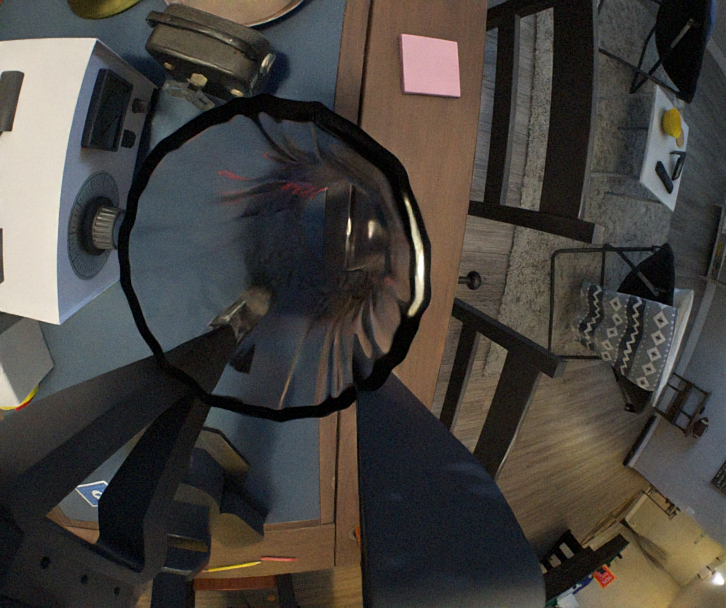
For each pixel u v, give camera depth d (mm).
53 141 138
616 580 4096
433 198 397
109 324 328
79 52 120
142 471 63
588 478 2902
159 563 58
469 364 628
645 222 1625
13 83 101
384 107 336
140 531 54
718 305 2250
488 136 1149
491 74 1048
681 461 2517
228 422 430
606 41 1081
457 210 413
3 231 142
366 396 64
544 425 2040
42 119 128
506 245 1366
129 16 203
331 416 478
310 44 283
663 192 1004
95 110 159
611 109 1243
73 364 326
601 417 2361
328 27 280
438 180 389
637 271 1095
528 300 1514
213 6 228
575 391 2014
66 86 126
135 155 270
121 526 55
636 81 1201
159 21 145
